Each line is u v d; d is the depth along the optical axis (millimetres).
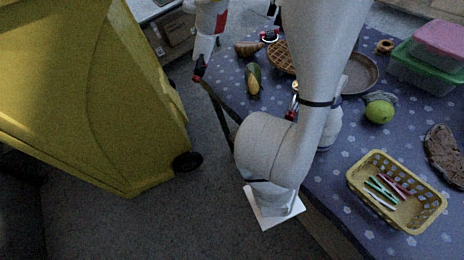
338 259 887
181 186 1439
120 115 929
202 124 1688
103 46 694
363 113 647
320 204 551
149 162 1271
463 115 590
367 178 542
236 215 1278
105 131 963
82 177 1086
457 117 590
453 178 501
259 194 393
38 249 1318
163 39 2182
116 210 1429
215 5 482
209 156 1524
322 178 566
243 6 2512
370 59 716
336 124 507
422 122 599
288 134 273
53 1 551
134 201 1441
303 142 250
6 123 726
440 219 474
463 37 563
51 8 560
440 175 521
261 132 281
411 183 522
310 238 1149
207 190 1392
